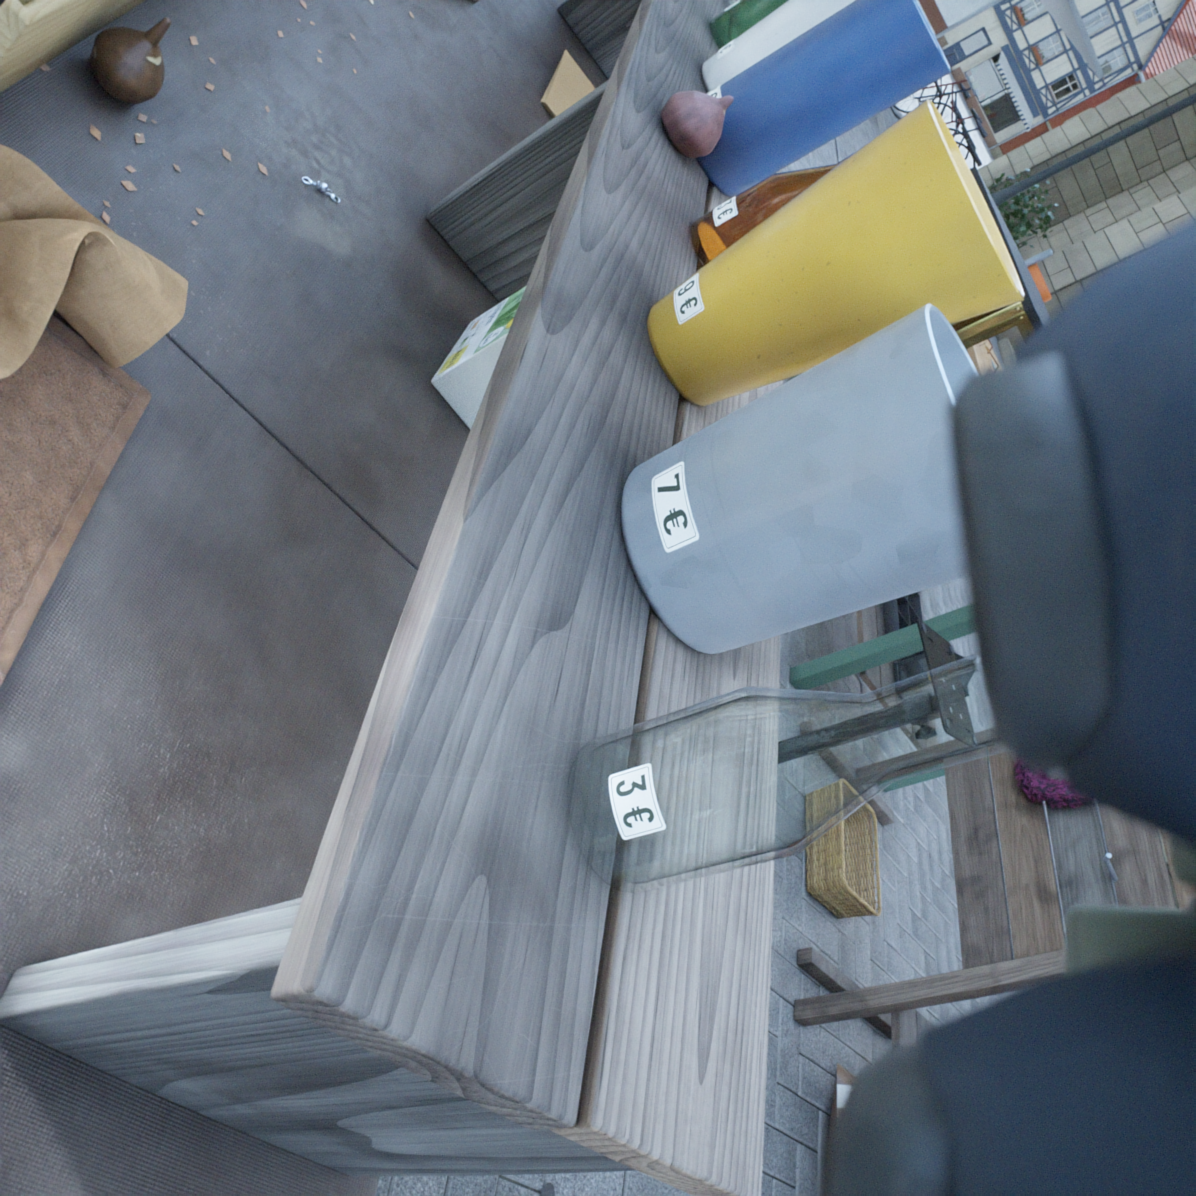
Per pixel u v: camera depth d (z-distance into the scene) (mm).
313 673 597
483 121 1042
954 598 5473
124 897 450
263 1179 452
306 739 575
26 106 551
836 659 3089
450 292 871
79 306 500
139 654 503
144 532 530
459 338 857
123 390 544
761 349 539
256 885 512
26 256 471
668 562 444
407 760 303
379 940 269
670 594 449
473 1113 363
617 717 406
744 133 758
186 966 310
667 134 740
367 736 310
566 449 448
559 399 459
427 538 730
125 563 514
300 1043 330
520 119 1122
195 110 673
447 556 357
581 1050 319
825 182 507
